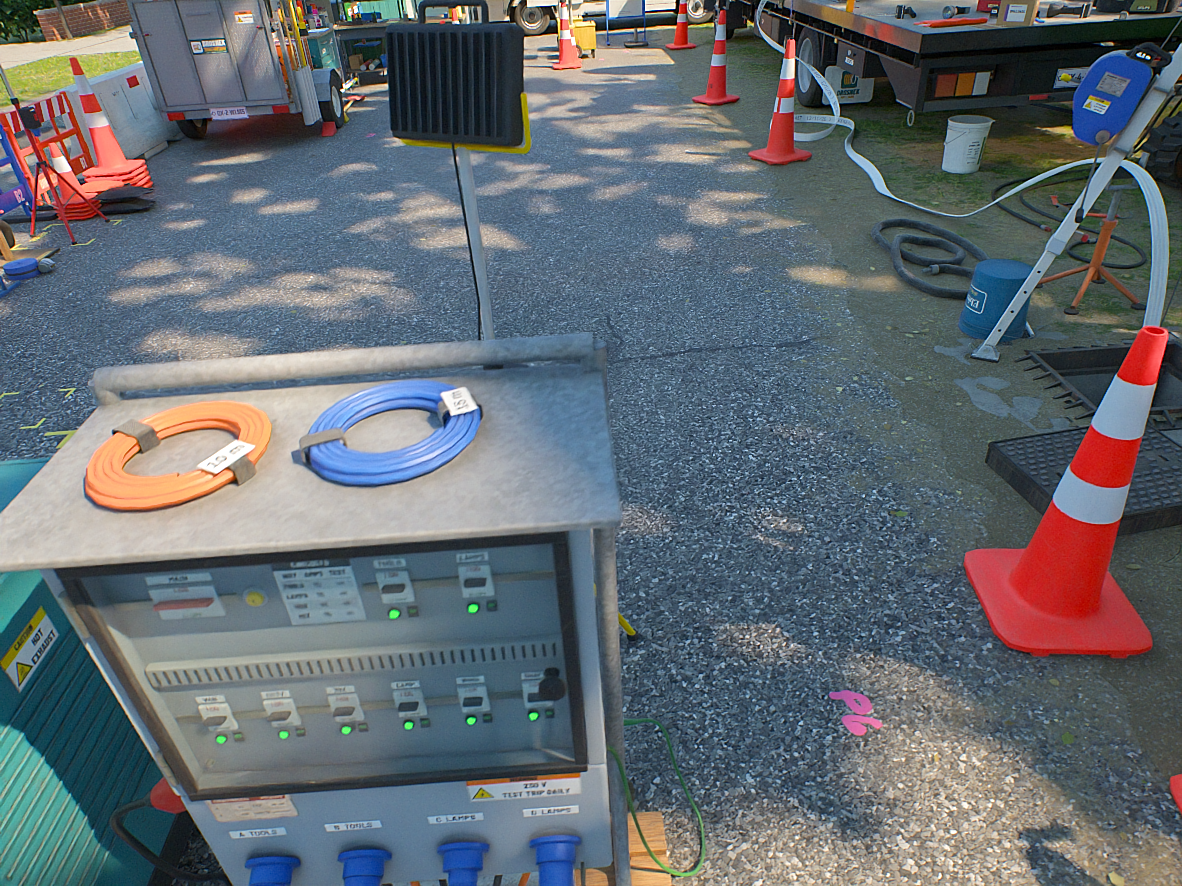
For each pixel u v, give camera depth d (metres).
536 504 0.740
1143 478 2.636
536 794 1.036
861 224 5.123
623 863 1.386
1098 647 2.123
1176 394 3.468
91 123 6.487
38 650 1.265
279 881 1.067
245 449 0.799
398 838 1.081
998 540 2.551
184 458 0.841
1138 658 2.131
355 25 10.562
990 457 2.865
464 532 0.716
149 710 0.893
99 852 1.381
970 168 5.913
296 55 8.039
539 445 0.823
